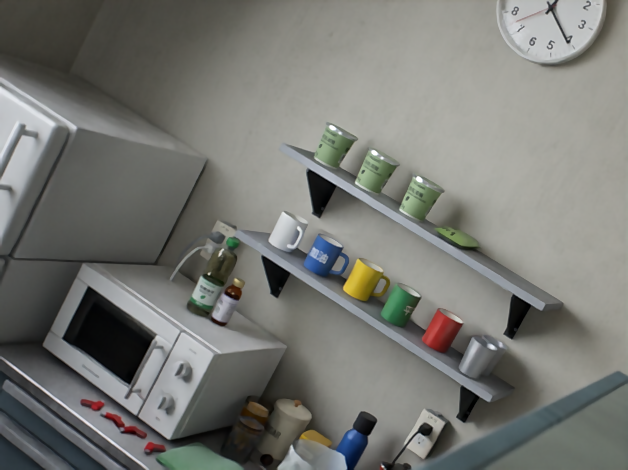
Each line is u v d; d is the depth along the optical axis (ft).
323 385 8.776
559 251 8.167
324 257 8.256
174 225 9.266
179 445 7.727
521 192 8.274
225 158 9.119
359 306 8.036
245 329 8.440
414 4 8.596
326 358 8.773
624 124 8.030
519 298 7.859
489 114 8.372
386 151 8.645
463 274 8.410
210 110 9.177
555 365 8.157
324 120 8.828
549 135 8.213
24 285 7.777
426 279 8.509
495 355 8.021
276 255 8.204
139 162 8.216
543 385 8.183
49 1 8.985
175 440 7.770
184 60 9.271
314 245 8.283
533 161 8.249
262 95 9.019
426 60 8.552
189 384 7.567
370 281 8.201
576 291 8.118
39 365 7.742
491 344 7.945
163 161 8.492
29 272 7.748
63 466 7.405
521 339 8.247
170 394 7.606
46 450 7.488
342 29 8.795
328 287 8.084
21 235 7.498
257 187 9.014
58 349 7.932
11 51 8.909
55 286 8.114
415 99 8.574
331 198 8.792
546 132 8.222
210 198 9.157
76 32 9.463
